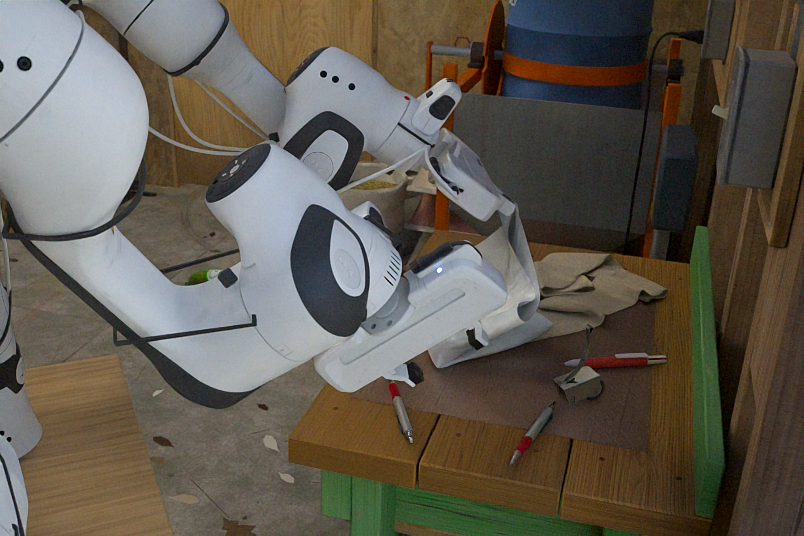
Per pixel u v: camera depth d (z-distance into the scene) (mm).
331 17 3682
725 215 1582
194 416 2461
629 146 1986
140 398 2534
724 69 1766
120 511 1122
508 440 1026
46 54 500
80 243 592
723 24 1726
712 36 1740
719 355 1176
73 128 516
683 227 1638
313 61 1043
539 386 1135
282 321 663
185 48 1009
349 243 710
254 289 668
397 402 1069
